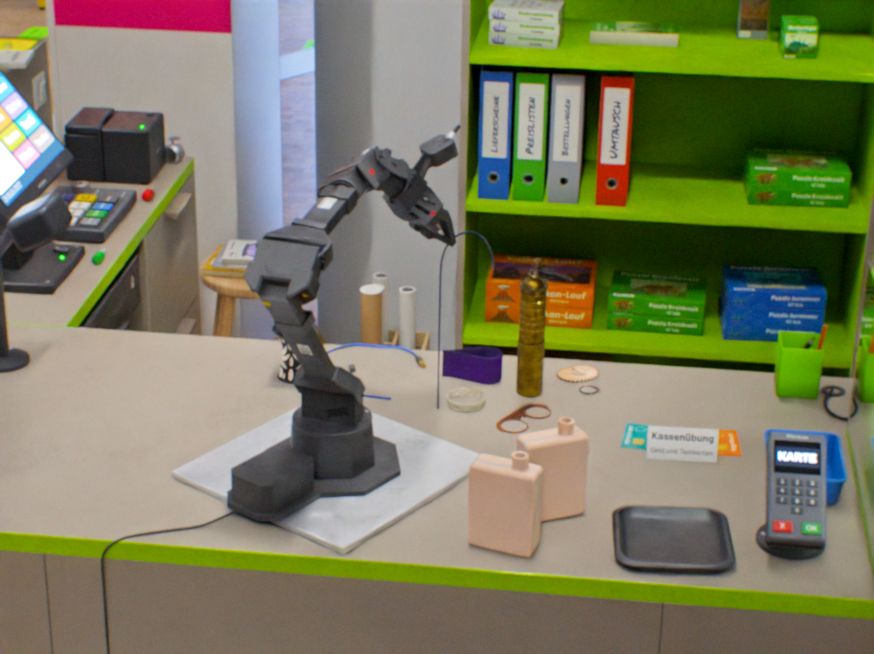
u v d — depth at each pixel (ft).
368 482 8.795
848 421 9.392
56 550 8.450
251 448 9.163
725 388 9.958
